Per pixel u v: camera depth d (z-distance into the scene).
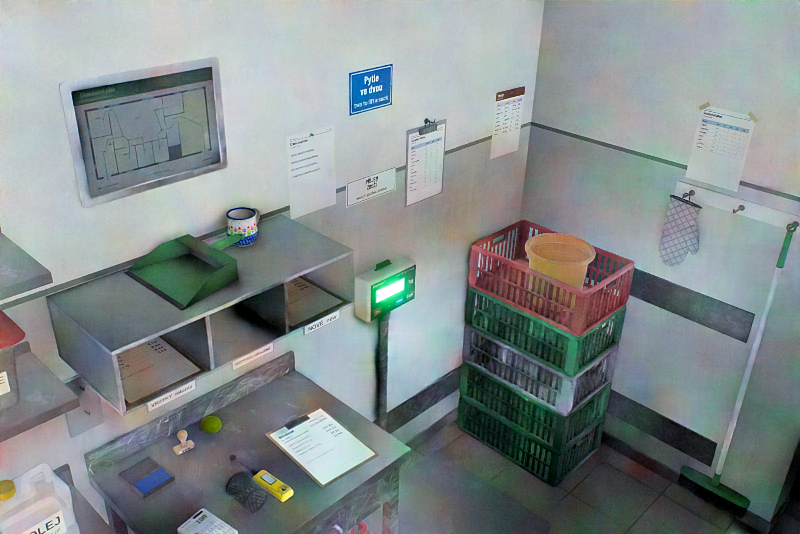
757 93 2.764
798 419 3.062
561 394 3.303
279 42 2.333
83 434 2.317
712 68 2.847
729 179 2.935
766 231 2.904
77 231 2.071
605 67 3.150
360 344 3.158
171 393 2.022
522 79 3.334
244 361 2.176
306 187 2.625
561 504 3.456
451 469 3.487
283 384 2.770
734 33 2.753
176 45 2.090
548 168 3.517
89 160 2.019
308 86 2.476
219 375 2.640
